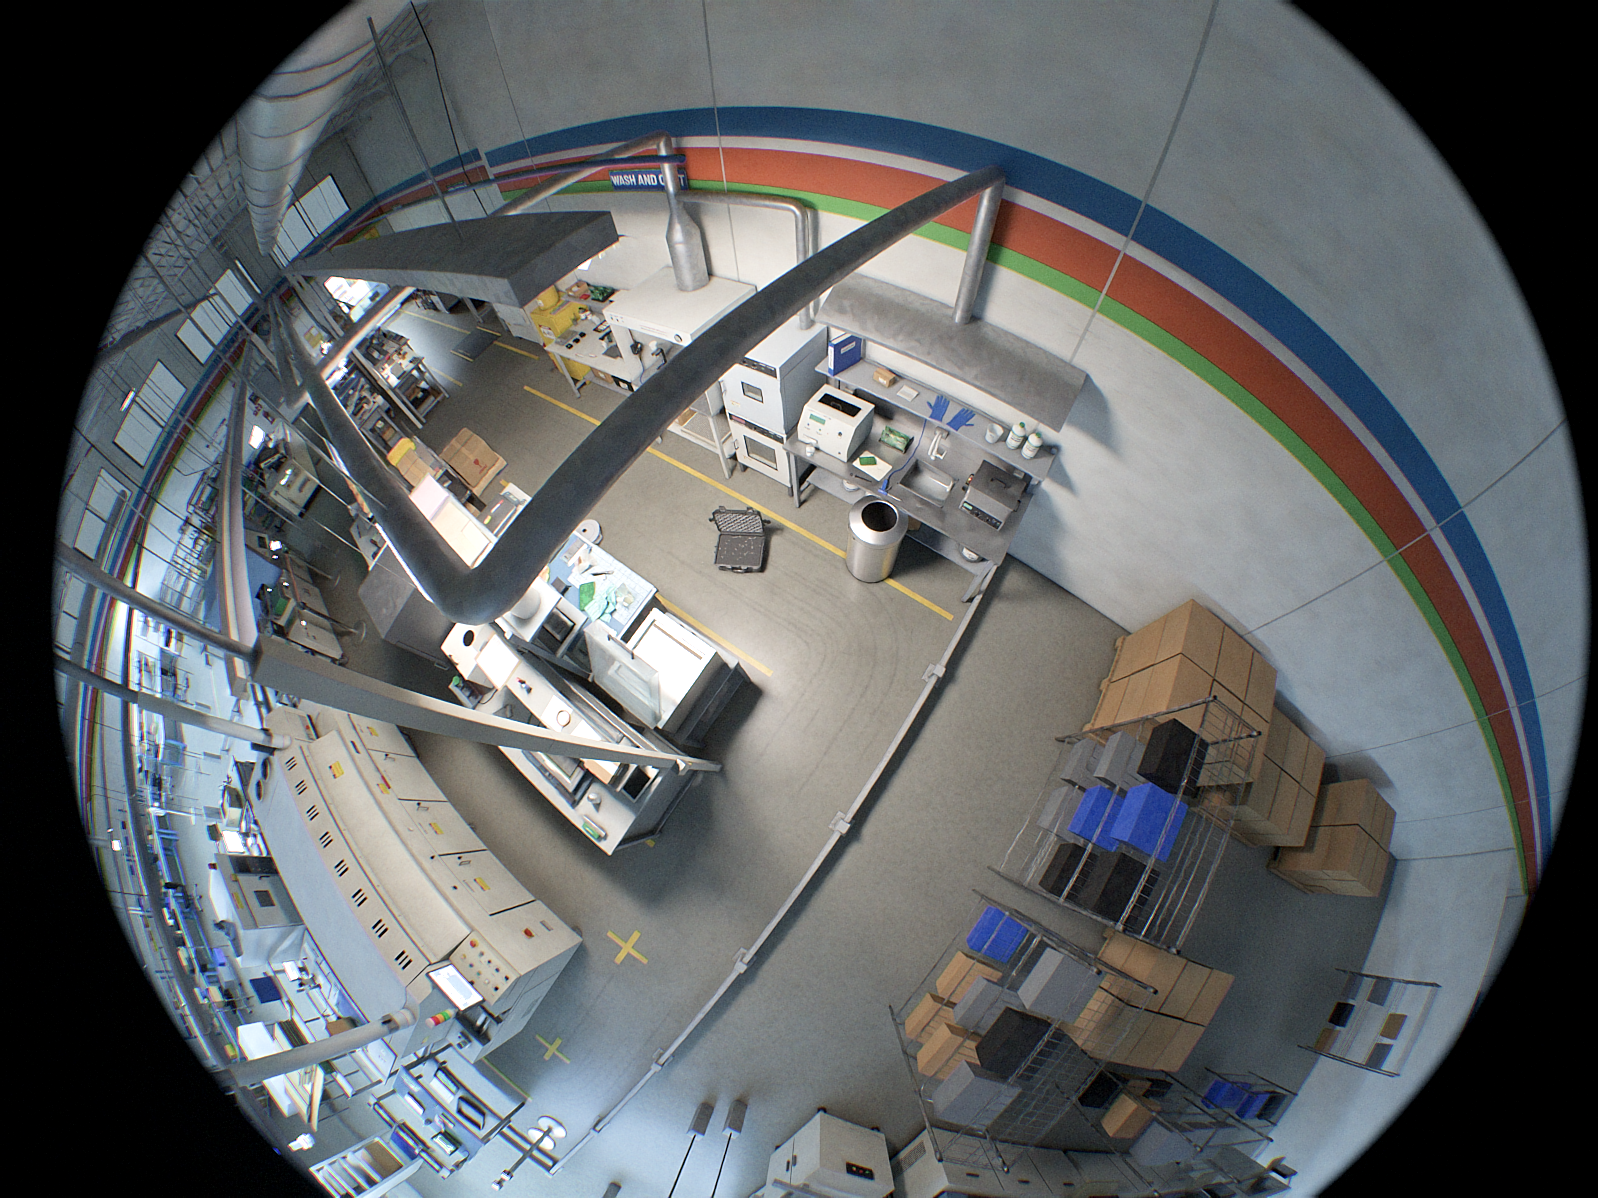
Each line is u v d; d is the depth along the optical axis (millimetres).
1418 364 584
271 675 330
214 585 2295
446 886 2099
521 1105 2015
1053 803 2918
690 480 4360
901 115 1347
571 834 3216
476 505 3681
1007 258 1839
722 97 1518
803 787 3402
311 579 3966
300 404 1021
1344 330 850
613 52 1222
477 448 4047
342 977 1285
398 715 612
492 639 2320
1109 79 708
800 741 3526
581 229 464
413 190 3727
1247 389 1506
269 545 3218
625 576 3021
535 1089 2178
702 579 3994
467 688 2712
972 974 2418
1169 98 628
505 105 1660
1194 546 2561
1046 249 1665
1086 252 1548
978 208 1572
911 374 2988
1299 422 1380
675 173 2028
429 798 2823
